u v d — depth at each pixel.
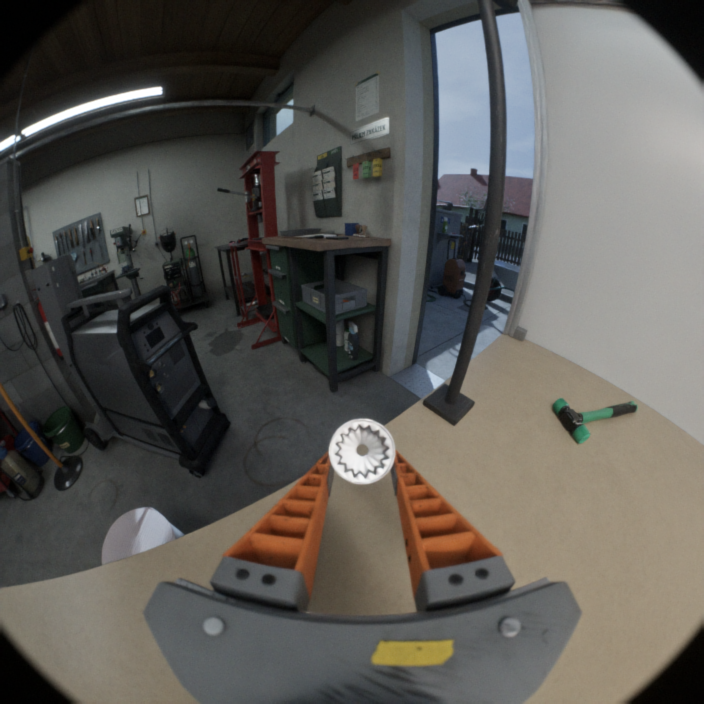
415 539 0.070
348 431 0.143
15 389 0.554
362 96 0.898
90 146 1.117
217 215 2.888
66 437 0.780
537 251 0.428
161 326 0.748
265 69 1.213
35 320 0.615
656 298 0.219
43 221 1.114
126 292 0.604
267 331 2.290
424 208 1.167
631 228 0.222
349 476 0.129
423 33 0.505
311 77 1.074
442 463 0.254
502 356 0.456
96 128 0.933
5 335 0.446
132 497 0.752
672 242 0.149
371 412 1.379
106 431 0.890
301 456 1.109
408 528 0.082
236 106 1.900
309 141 1.430
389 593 0.136
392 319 1.452
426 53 0.604
